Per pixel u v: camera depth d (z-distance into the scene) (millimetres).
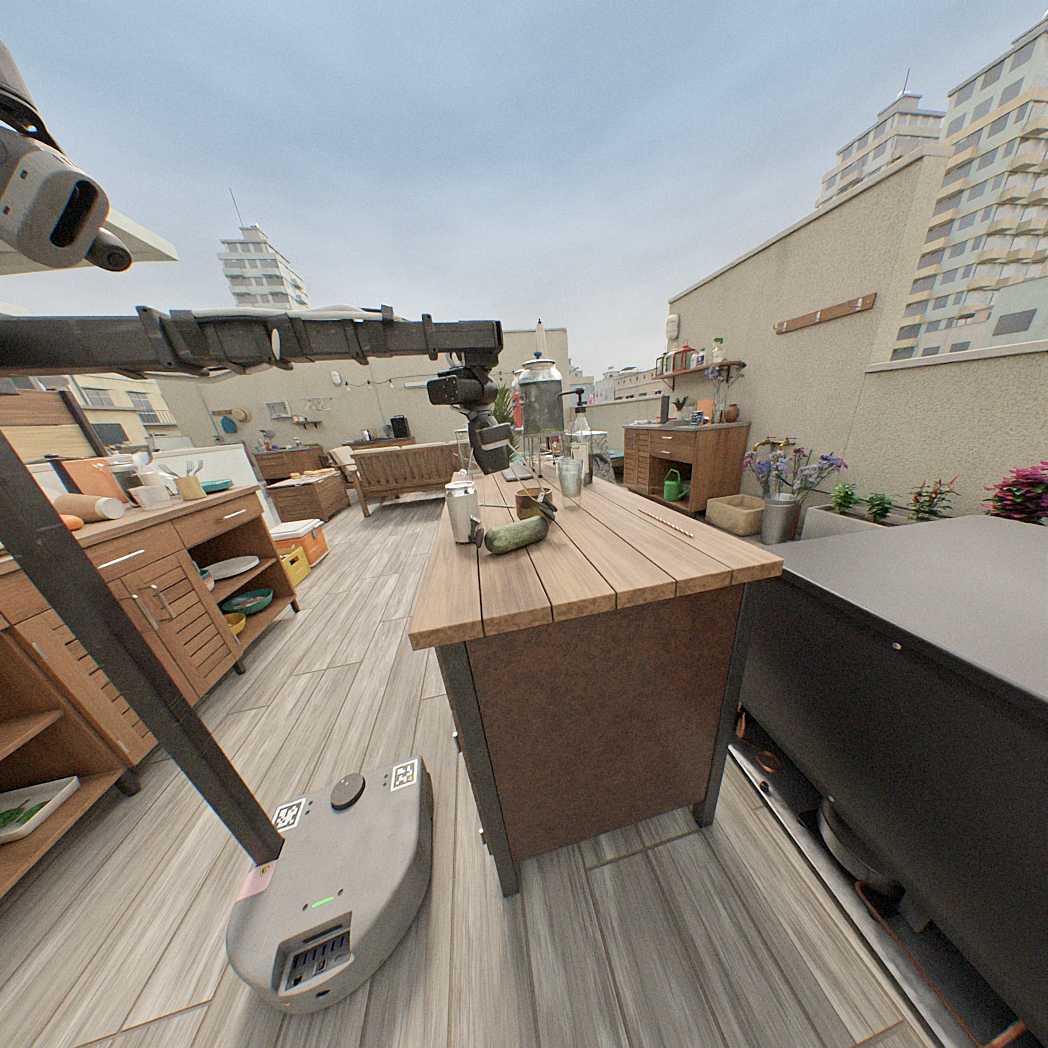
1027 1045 465
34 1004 598
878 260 1612
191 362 345
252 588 1754
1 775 843
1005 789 371
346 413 5891
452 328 407
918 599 502
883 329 1663
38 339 302
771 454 2125
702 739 635
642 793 656
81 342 311
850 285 1740
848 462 1881
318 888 601
